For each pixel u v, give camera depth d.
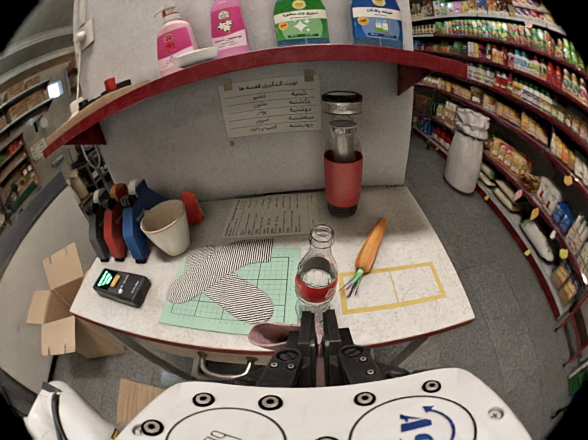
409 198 0.519
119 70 0.346
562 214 0.721
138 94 0.236
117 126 0.444
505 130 1.507
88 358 0.963
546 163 0.985
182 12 0.283
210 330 0.319
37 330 0.735
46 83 1.460
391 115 0.443
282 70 0.392
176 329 0.323
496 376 0.660
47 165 2.133
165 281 0.404
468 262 1.326
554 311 0.692
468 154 1.670
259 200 0.575
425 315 0.295
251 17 0.311
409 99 0.413
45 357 0.705
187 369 1.024
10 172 1.204
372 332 0.294
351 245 0.429
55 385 0.117
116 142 0.474
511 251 1.281
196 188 0.580
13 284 0.600
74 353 0.965
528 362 0.589
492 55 1.034
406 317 0.300
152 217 0.450
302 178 0.561
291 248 0.437
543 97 0.644
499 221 1.563
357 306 0.331
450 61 0.195
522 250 1.238
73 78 2.109
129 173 0.540
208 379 0.806
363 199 0.534
